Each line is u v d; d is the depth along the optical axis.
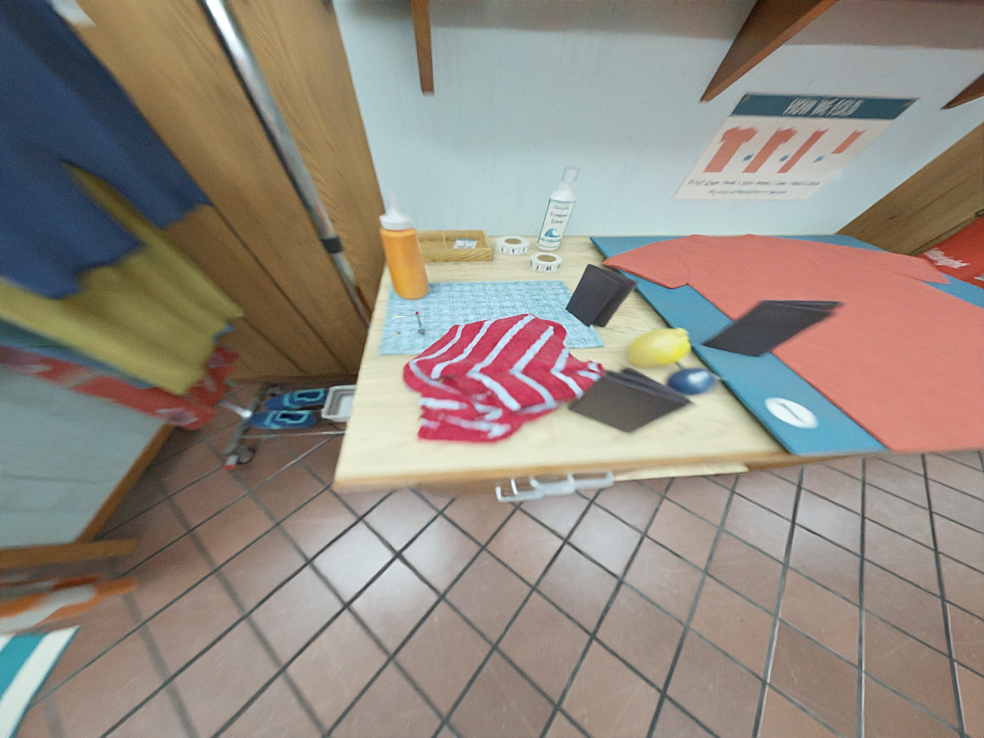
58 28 0.343
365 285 0.864
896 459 1.195
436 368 0.335
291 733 0.667
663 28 0.420
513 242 0.664
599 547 0.945
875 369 0.380
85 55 0.367
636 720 0.693
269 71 0.446
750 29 0.412
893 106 0.524
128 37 0.407
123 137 0.402
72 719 0.673
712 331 0.435
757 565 0.921
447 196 0.620
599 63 0.449
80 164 0.359
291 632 0.785
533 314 0.480
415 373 0.360
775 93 0.496
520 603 0.841
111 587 0.710
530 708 0.702
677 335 0.340
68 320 0.407
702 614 0.833
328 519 0.984
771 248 0.647
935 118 0.548
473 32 0.411
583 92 0.479
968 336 0.436
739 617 0.831
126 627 0.784
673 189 0.640
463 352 0.368
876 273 0.575
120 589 0.722
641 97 0.490
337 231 0.698
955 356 0.402
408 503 1.026
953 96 0.518
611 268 0.610
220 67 0.439
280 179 0.586
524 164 0.573
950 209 0.758
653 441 0.322
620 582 0.882
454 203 0.635
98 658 0.744
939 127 0.562
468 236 0.670
